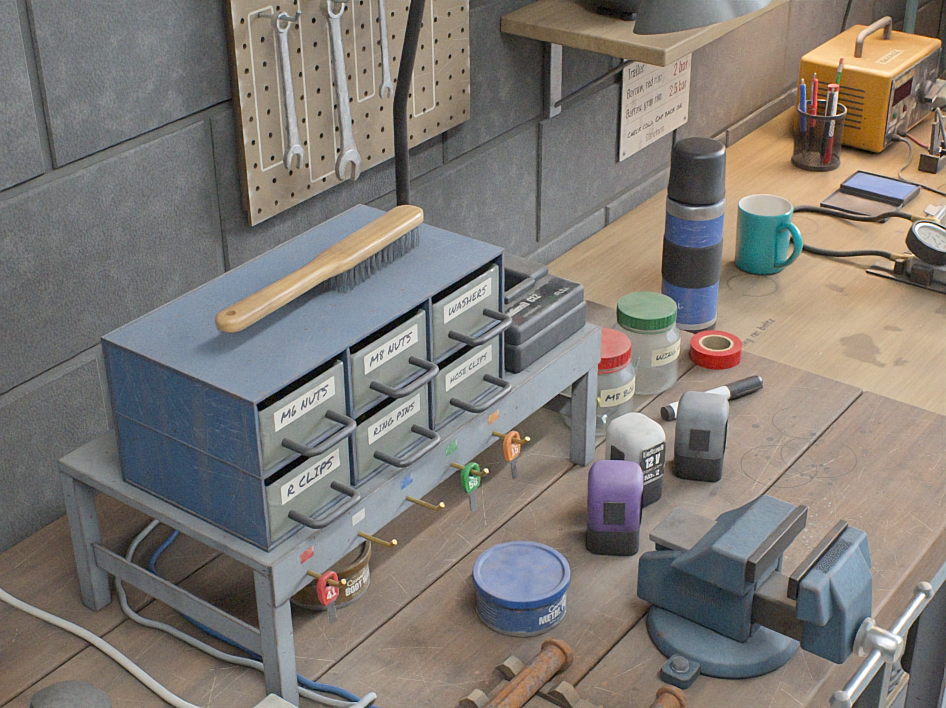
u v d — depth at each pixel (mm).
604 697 1281
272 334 1214
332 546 1239
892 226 2289
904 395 1858
